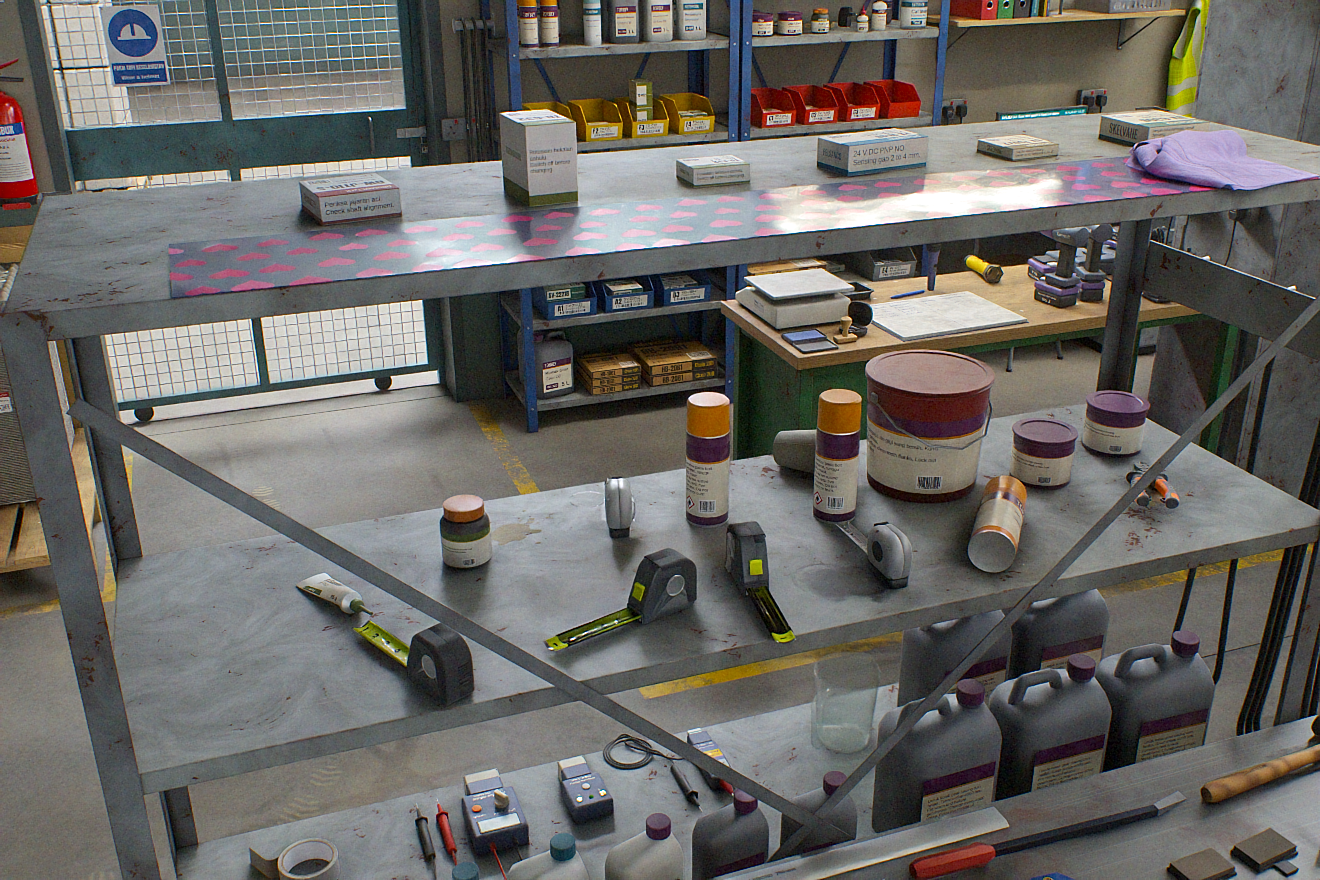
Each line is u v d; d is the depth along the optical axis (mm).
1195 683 2132
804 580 1814
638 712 3548
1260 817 1858
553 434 5339
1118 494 2057
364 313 6866
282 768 3338
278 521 1372
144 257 1390
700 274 5490
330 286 1299
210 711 1539
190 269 1340
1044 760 2068
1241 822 1849
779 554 1885
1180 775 1946
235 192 1680
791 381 3733
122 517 1867
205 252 1402
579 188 1683
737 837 1858
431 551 1903
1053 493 2063
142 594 1795
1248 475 2118
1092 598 2360
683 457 5114
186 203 1624
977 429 2006
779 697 3607
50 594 4170
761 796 1766
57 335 1227
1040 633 2319
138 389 5860
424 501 4771
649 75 5416
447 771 3320
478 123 5073
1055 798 1900
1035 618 2319
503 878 2035
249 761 1474
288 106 13295
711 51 5470
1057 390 5744
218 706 1549
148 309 1247
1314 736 2031
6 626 3992
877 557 1801
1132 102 6304
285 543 1930
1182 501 2032
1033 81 6067
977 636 2268
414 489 4867
